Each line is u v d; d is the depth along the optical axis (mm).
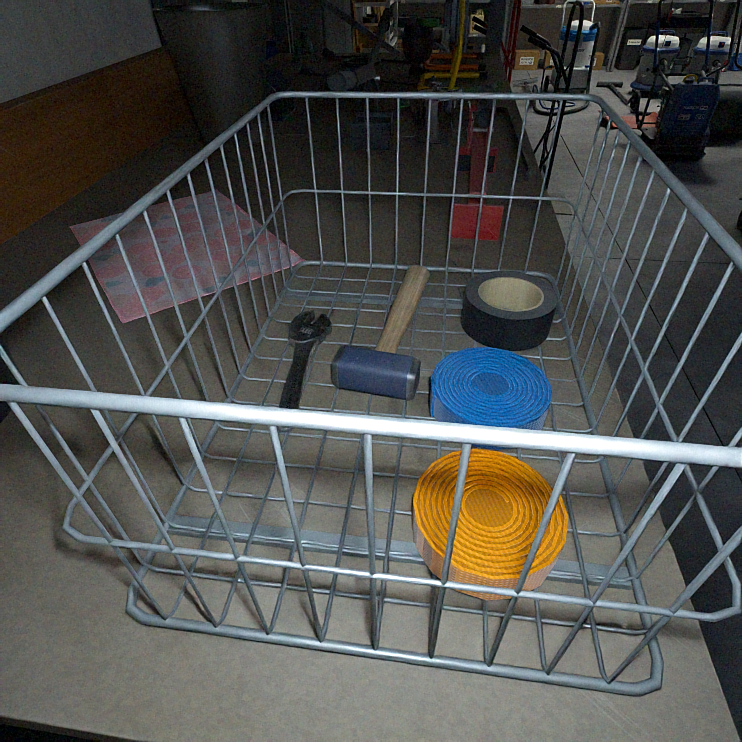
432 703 339
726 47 5485
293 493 472
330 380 594
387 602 392
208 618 386
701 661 356
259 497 459
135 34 1659
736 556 1543
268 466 497
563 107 3059
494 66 2060
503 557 368
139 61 1246
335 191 707
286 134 1380
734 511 1664
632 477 478
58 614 390
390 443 506
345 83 770
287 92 628
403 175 1114
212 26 1105
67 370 619
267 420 195
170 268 808
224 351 641
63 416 557
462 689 345
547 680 336
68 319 705
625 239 3179
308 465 487
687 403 2052
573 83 5855
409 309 637
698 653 360
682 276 2819
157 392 584
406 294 659
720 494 1715
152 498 410
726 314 2527
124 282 777
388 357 542
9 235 906
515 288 656
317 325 634
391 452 508
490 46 2312
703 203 3580
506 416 478
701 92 3933
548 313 587
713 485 1744
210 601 396
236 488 478
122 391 587
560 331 658
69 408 567
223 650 368
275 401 568
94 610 392
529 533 385
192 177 1133
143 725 333
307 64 2187
